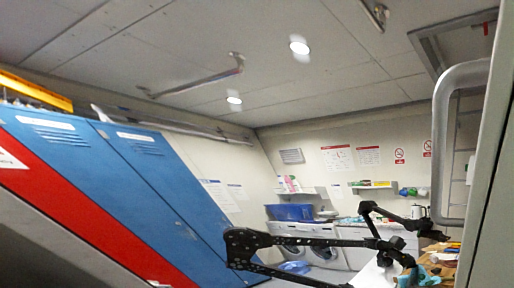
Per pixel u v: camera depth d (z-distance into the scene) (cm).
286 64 112.5
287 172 247.6
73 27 85.9
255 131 221.9
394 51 102.9
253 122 202.0
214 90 139.7
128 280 36.3
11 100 112.6
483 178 13.0
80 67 113.4
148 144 134.8
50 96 108.6
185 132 172.5
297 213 240.5
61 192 112.1
